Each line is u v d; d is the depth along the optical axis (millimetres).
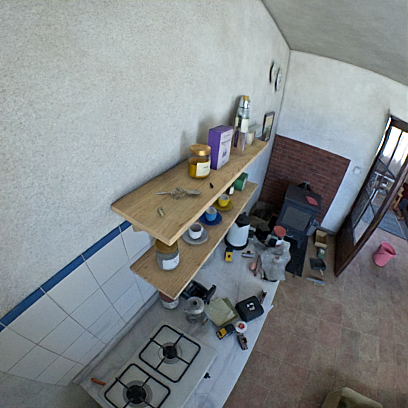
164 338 737
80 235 440
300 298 1890
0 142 205
